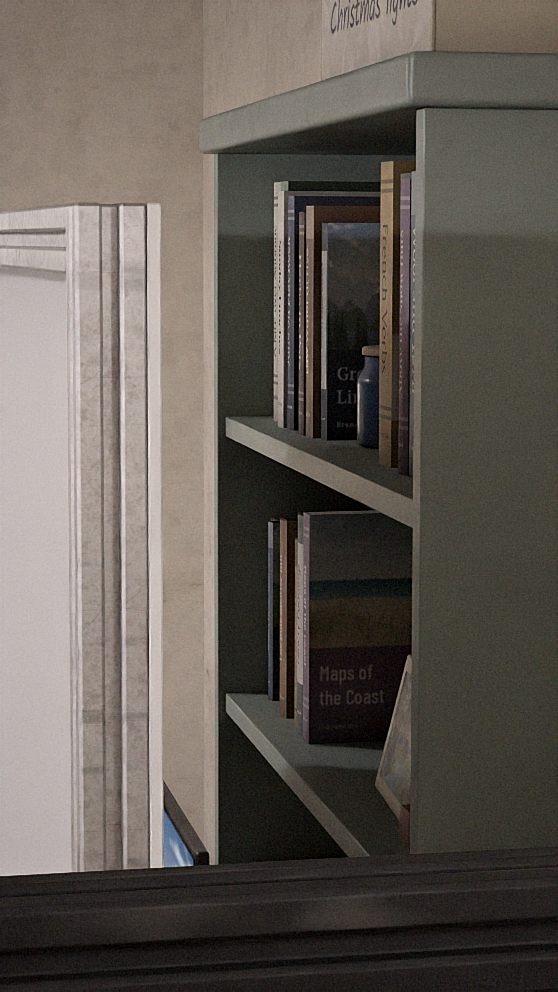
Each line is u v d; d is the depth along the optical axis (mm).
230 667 2252
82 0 3922
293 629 2123
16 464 1442
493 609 1479
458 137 1439
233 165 2196
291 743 2026
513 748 1493
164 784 3088
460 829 1492
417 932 369
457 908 365
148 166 3977
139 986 356
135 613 937
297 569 2072
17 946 352
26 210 1089
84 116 3944
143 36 3950
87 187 3959
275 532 2195
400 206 1660
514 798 1497
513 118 1445
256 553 2244
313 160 2212
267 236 2211
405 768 1760
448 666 1477
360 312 1951
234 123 2018
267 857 2282
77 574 932
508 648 1484
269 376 2227
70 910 353
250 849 2277
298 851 2288
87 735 939
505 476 1471
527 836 1502
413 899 364
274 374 2166
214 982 359
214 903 357
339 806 1801
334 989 363
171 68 3966
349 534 2009
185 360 4029
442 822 1488
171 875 370
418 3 1532
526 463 1472
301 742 2030
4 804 1572
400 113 1504
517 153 1448
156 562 937
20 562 1431
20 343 1402
